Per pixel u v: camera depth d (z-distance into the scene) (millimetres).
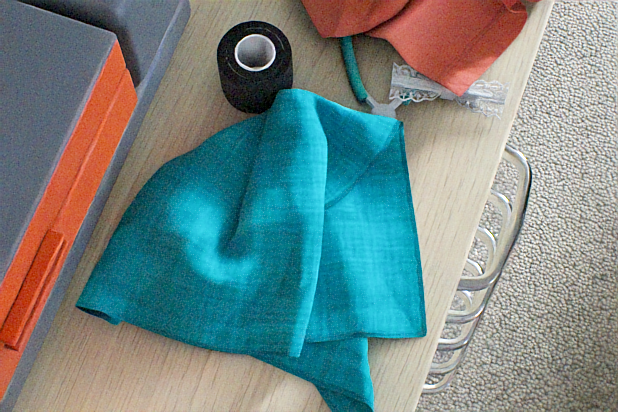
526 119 1640
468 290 993
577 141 1628
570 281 1562
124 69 867
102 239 934
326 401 888
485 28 989
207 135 962
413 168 951
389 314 908
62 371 900
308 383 894
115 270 913
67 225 856
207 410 889
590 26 1686
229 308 901
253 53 960
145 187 935
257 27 938
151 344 906
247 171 942
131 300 905
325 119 954
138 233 921
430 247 929
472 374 1523
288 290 903
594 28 1685
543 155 1622
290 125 930
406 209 938
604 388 1515
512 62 981
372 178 942
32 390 895
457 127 962
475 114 966
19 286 805
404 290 916
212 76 980
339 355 895
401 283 918
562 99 1649
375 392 892
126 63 883
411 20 962
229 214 927
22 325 799
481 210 939
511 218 1012
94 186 886
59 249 820
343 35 974
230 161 939
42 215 803
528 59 982
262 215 912
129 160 956
